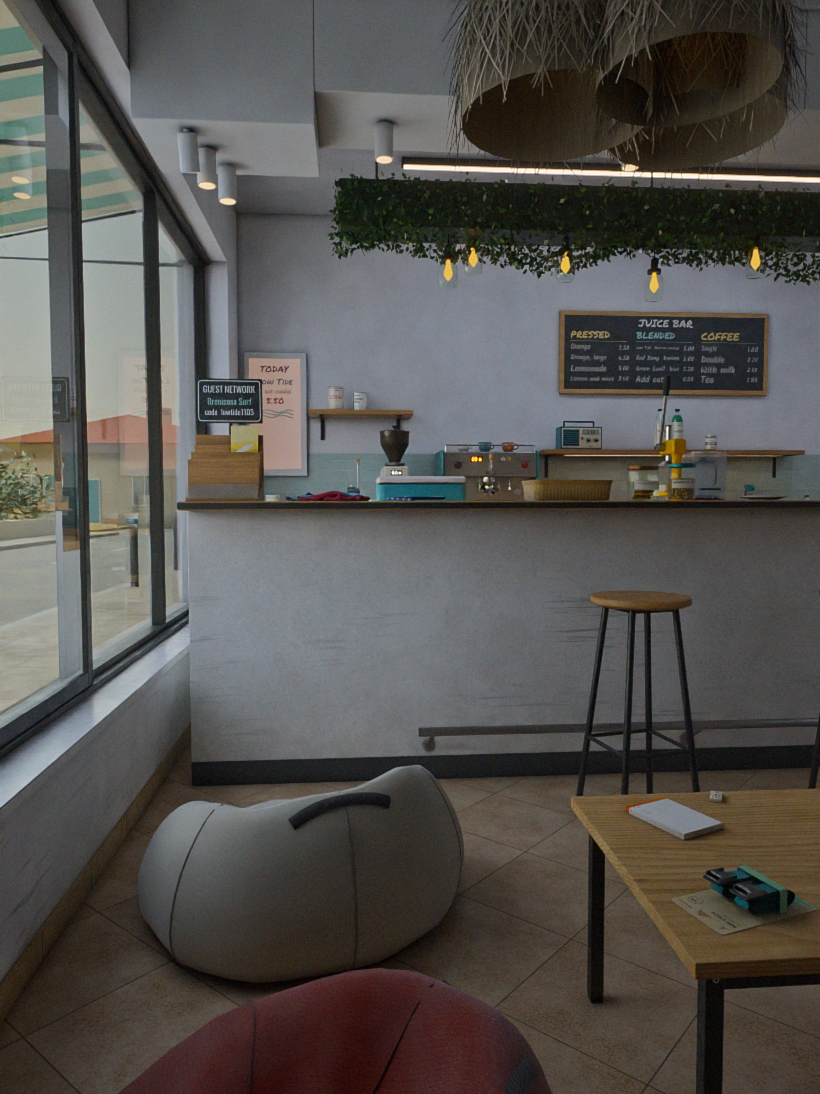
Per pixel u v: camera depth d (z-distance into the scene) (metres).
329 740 2.889
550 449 4.886
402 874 1.741
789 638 3.010
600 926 1.604
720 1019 1.086
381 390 5.015
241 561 2.829
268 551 2.834
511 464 4.663
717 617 2.982
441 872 1.832
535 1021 1.557
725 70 1.861
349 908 1.664
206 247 4.259
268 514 2.827
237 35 2.539
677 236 3.586
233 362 4.728
